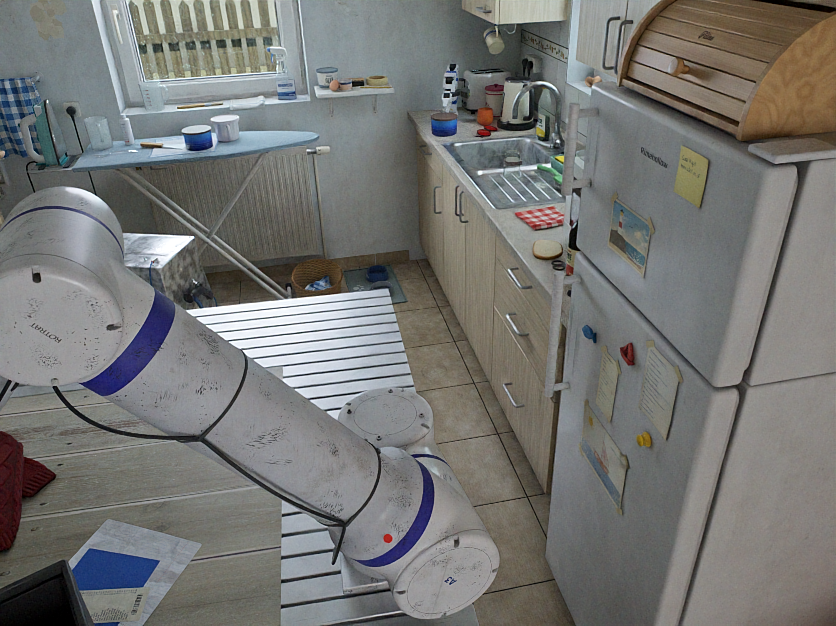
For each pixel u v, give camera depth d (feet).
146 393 2.142
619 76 4.140
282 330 6.238
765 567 4.386
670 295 3.755
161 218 11.171
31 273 1.798
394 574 2.922
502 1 9.080
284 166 11.151
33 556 4.086
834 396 3.681
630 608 4.838
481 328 8.937
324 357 5.838
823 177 2.939
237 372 2.332
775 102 3.088
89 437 5.015
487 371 8.921
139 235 7.463
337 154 11.539
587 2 6.460
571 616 6.310
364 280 12.174
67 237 2.008
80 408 5.318
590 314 4.855
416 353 10.139
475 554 2.995
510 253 6.839
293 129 11.176
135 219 11.379
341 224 12.194
